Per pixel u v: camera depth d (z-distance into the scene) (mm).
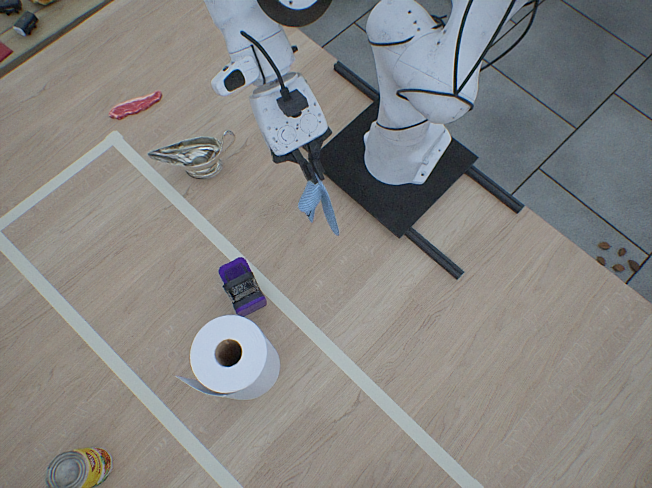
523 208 1116
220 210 1117
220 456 940
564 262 1072
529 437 950
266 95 699
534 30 2453
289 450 943
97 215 1113
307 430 956
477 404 971
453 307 1038
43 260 1077
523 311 1035
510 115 2282
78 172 1151
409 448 944
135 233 1098
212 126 1193
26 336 1020
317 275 1063
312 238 1093
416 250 1082
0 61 1378
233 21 634
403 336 1018
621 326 1024
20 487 923
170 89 1231
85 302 1044
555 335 1018
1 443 949
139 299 1046
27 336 1020
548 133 2248
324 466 934
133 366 998
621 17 2480
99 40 1284
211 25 1300
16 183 1142
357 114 1204
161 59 1263
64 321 1030
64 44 1280
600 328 1022
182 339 1017
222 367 774
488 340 1014
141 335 1020
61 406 972
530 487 920
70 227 1103
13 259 1077
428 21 779
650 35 2441
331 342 1014
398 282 1057
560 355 1004
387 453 941
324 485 922
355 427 957
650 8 2500
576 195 2141
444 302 1042
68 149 1172
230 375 770
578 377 989
